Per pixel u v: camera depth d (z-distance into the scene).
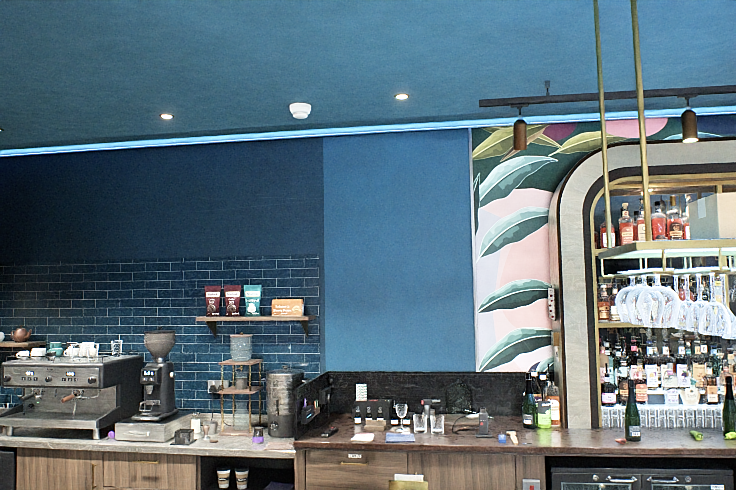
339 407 4.061
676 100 2.909
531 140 4.012
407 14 1.963
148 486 3.633
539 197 3.974
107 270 4.431
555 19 2.012
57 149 4.561
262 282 4.231
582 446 3.083
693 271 1.409
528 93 2.784
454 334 3.992
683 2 1.891
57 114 2.965
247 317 4.027
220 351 4.241
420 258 4.068
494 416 3.866
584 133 3.960
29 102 2.768
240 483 3.667
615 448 3.041
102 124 3.161
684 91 2.511
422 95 2.793
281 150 4.292
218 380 4.200
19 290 4.538
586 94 2.575
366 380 4.046
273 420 3.819
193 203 4.369
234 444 3.654
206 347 4.260
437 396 3.962
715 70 2.501
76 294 4.457
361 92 2.737
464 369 3.964
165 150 4.438
